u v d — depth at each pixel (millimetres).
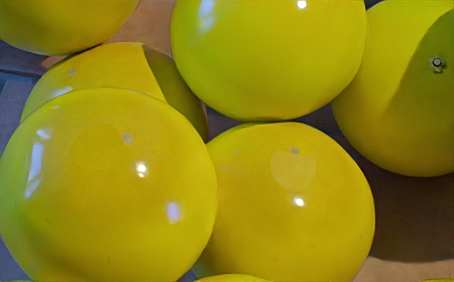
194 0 420
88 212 356
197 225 374
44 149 364
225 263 406
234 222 402
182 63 428
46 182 359
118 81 430
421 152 448
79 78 436
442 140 445
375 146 455
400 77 441
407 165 456
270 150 411
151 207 361
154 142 368
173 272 375
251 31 406
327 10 411
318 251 402
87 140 364
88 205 356
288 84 412
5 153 379
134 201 359
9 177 370
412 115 442
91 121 367
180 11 427
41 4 425
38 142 367
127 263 362
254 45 406
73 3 427
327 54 412
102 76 433
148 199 361
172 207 365
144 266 365
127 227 358
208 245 408
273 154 410
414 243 465
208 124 458
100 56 443
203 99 434
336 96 436
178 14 428
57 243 359
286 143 415
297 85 413
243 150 413
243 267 404
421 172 460
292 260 400
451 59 441
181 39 424
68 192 357
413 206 476
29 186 362
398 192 481
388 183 484
